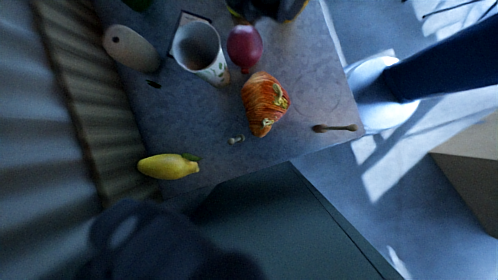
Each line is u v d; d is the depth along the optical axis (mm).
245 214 319
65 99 214
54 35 219
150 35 304
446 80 583
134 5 286
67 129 221
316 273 154
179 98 302
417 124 1058
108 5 310
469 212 1045
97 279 51
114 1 309
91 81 248
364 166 1101
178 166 257
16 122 174
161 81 305
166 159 256
